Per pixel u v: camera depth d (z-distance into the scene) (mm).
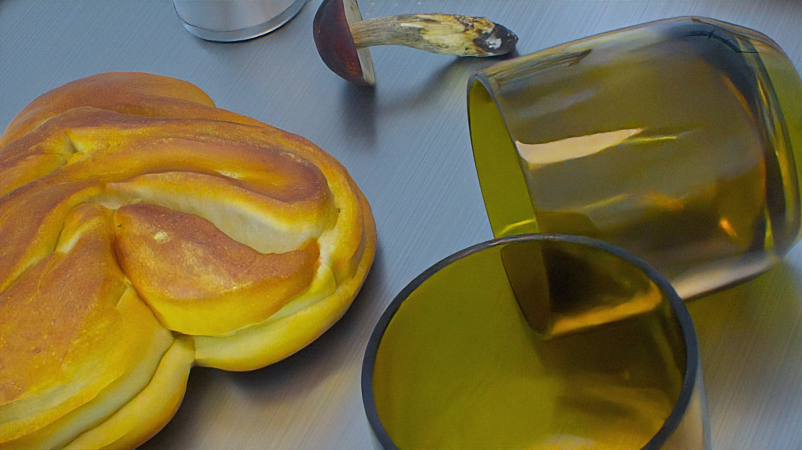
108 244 485
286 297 481
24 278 477
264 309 479
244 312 478
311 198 492
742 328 480
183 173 501
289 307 486
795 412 457
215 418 494
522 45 578
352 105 573
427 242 525
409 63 582
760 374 468
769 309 483
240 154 511
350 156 557
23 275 478
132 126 515
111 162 512
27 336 466
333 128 567
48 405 468
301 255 484
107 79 541
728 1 574
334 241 495
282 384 498
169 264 478
